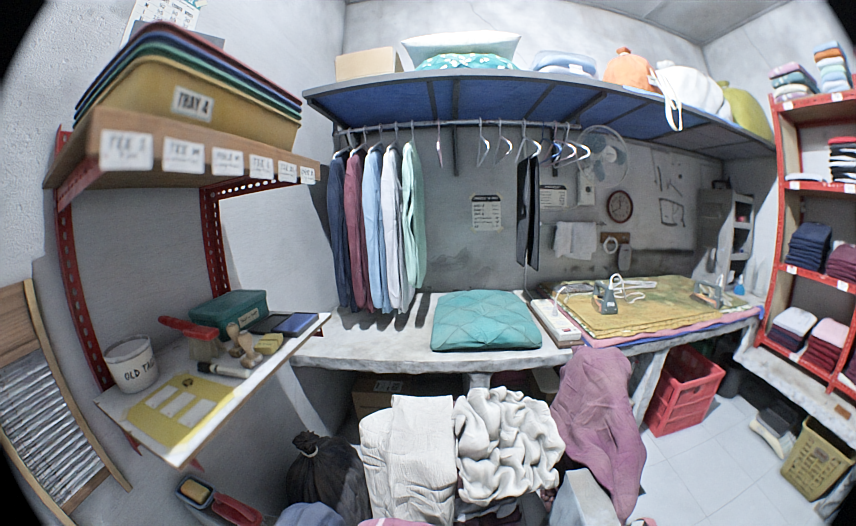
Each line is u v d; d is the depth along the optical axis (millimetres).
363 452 622
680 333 830
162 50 133
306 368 1062
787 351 584
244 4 479
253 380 342
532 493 857
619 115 1030
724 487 482
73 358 163
